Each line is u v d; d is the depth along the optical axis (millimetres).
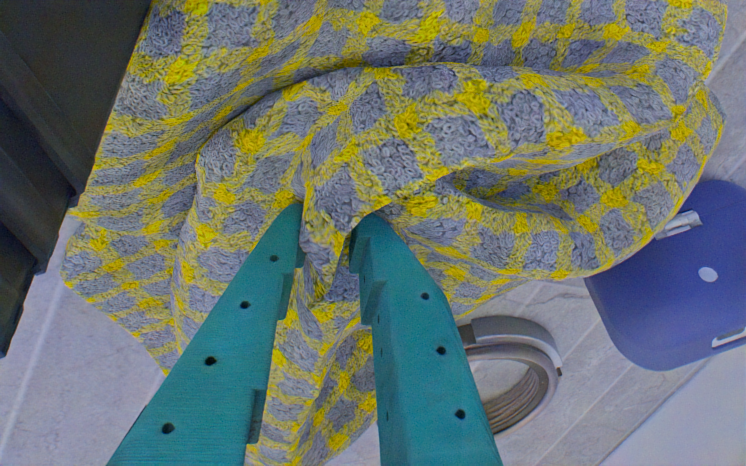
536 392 241
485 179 137
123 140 104
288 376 138
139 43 99
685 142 152
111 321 185
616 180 148
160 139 110
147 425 82
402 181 107
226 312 99
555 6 138
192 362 91
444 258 157
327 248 113
